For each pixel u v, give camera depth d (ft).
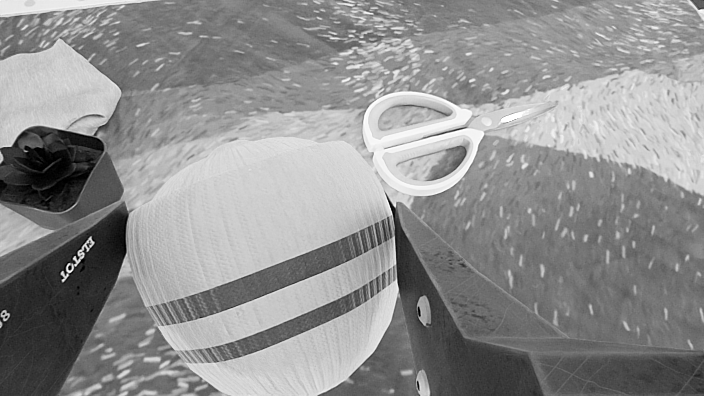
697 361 0.166
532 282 1.253
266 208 0.357
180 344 0.380
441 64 1.599
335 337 0.371
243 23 1.607
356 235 0.381
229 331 0.348
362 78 1.539
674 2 1.864
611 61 1.677
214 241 0.347
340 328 0.370
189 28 1.577
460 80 1.572
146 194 1.277
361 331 0.387
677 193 1.430
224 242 0.347
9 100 1.360
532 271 1.268
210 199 0.355
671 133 1.542
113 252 0.390
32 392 0.315
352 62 1.568
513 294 1.232
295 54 1.562
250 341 0.350
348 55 1.580
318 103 1.475
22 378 0.306
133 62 1.488
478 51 1.643
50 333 0.327
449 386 0.268
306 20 1.642
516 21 1.732
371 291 0.393
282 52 1.561
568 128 1.514
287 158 0.371
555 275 1.268
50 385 0.331
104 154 1.092
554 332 0.241
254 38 1.579
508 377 0.188
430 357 0.305
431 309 0.294
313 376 0.375
